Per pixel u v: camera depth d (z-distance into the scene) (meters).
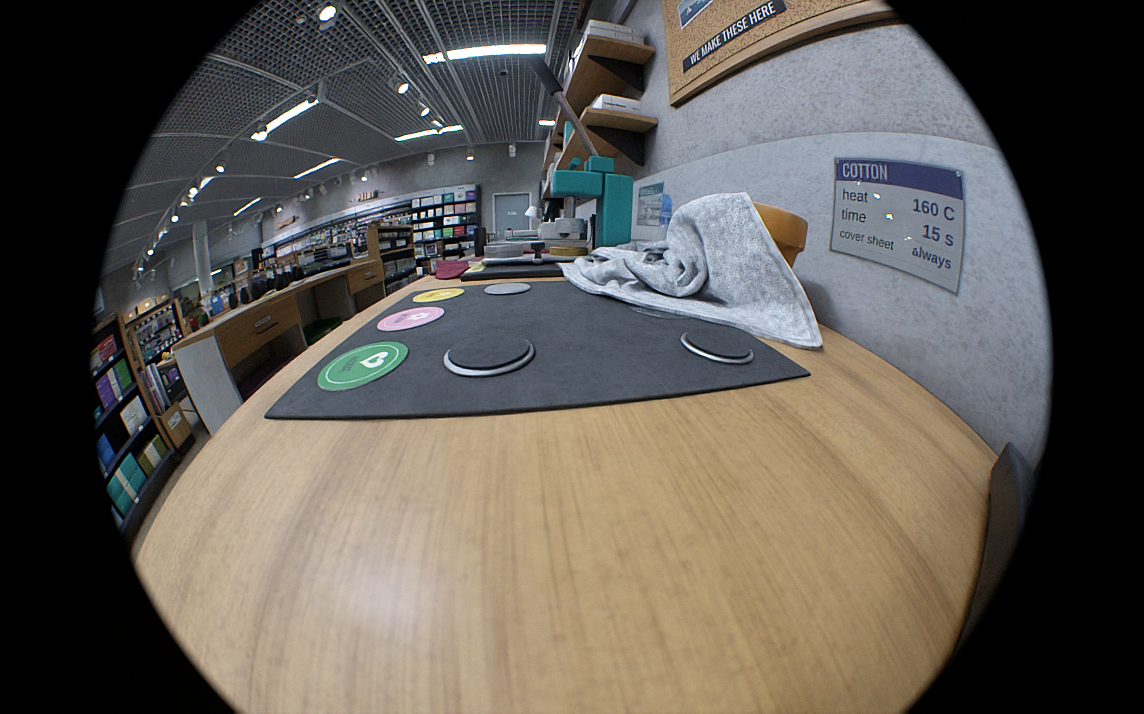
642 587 0.051
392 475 0.078
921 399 0.108
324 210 4.730
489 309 0.246
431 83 2.087
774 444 0.094
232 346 0.475
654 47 0.473
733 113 0.343
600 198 0.478
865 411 0.106
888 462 0.068
